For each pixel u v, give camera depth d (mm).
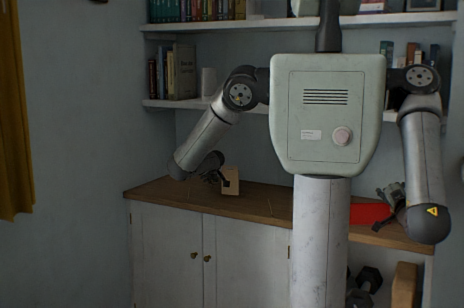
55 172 1605
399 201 1335
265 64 1966
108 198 1863
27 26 1450
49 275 1624
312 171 1122
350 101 1065
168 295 1950
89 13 1679
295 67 1079
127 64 1892
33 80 1489
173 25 1847
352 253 1904
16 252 1491
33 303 1572
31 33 1466
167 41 2125
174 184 2042
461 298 1374
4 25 1269
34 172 1526
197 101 1913
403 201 1367
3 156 1279
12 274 1485
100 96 1769
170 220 1870
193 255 1801
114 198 1896
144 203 1911
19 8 1418
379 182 1826
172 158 1388
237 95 1190
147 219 1929
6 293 1471
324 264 1152
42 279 1597
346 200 1142
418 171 990
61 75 1590
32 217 1535
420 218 936
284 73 1087
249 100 1189
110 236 1895
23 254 1516
